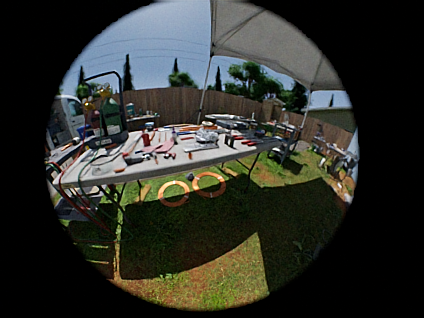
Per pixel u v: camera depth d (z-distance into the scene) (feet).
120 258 0.965
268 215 2.404
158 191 3.364
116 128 1.660
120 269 0.717
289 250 1.142
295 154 6.831
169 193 3.345
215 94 11.675
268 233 1.837
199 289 0.743
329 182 2.891
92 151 1.312
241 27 1.473
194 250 1.636
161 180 3.943
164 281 0.823
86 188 1.665
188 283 0.862
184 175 4.366
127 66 58.670
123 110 1.829
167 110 10.389
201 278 0.989
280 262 0.958
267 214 2.448
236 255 1.462
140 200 2.776
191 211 2.744
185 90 9.982
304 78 2.768
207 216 2.600
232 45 2.603
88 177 0.685
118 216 2.028
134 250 1.305
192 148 1.498
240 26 1.529
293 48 1.474
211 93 11.404
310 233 1.252
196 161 1.258
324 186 2.791
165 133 2.413
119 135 1.654
